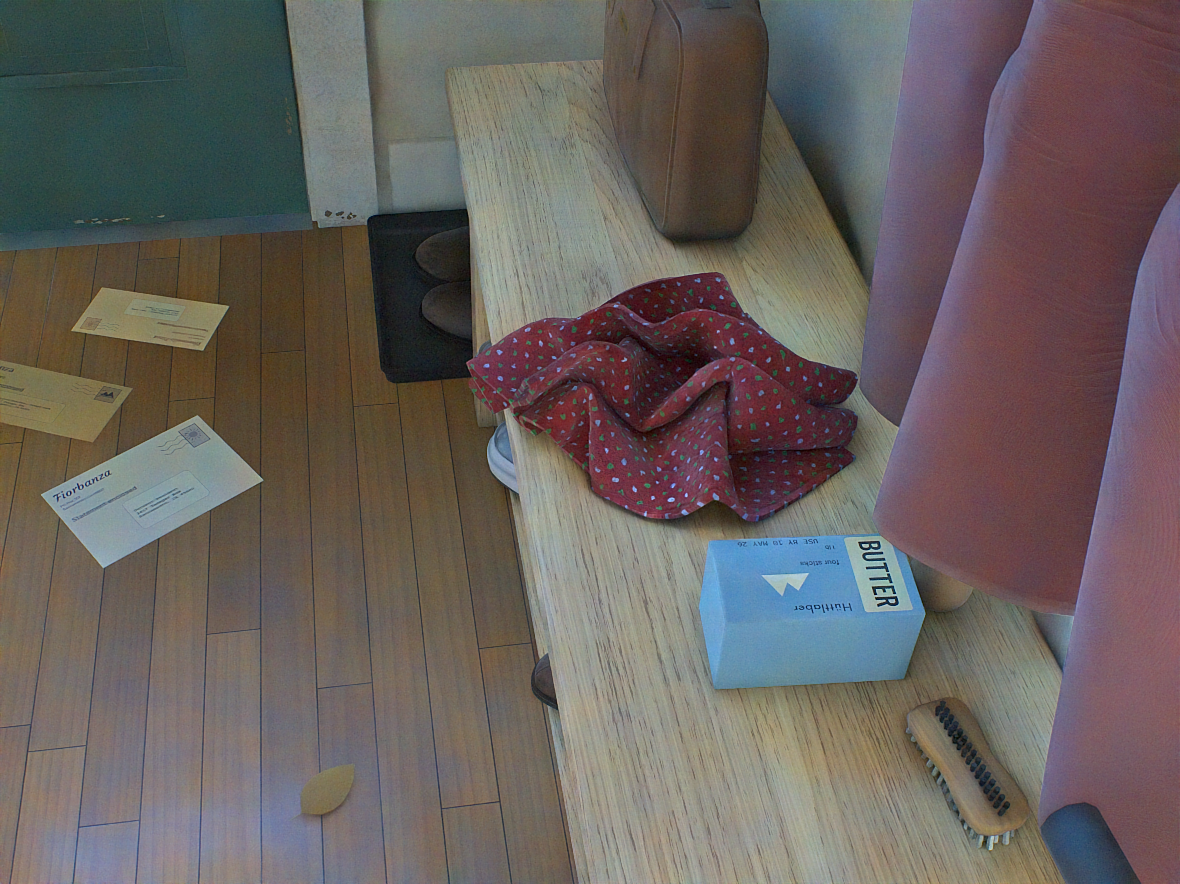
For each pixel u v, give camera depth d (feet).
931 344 2.342
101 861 4.172
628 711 2.833
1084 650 2.066
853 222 4.178
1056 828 2.100
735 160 3.797
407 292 6.205
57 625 4.809
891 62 3.765
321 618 4.877
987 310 2.195
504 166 4.267
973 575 2.565
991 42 2.340
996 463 2.366
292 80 6.082
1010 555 2.489
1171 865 2.140
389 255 6.398
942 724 2.734
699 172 3.797
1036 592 2.524
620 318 3.486
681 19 3.608
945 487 2.456
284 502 5.272
